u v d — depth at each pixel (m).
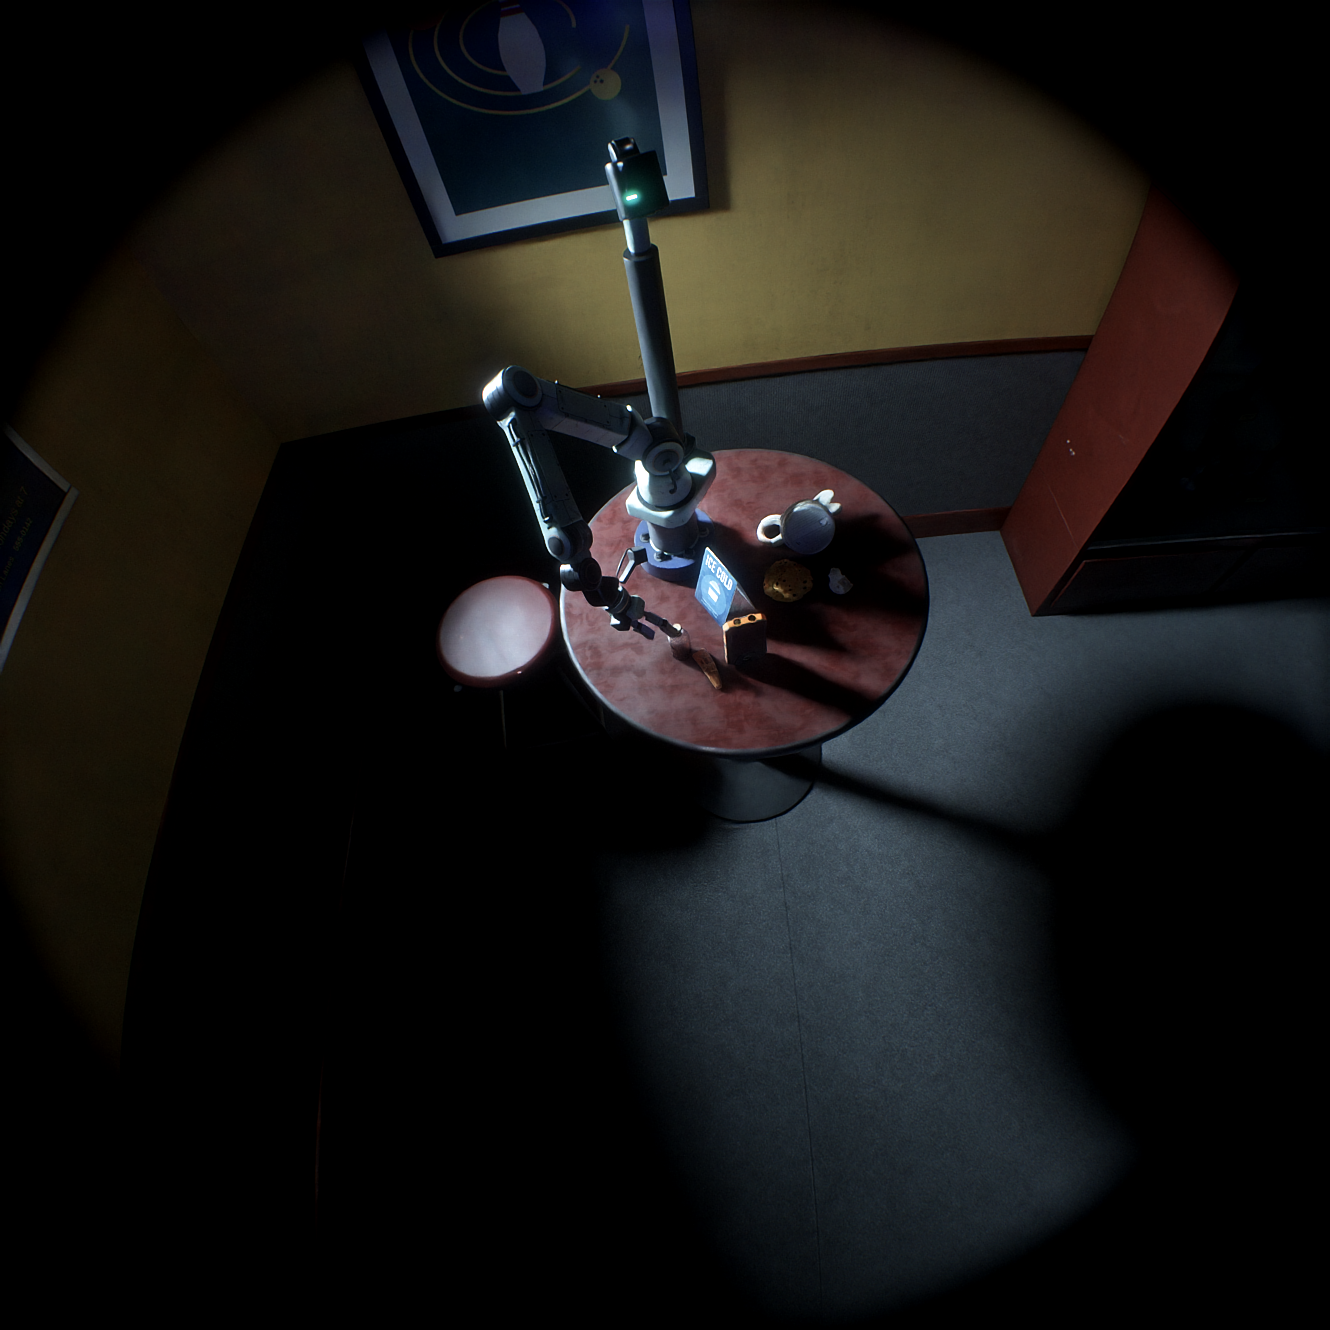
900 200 1.326
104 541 1.241
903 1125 1.607
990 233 1.387
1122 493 1.640
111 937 1.145
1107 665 2.133
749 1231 1.535
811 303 1.575
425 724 2.414
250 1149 1.384
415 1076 1.837
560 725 2.331
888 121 1.165
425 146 1.176
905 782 2.056
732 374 1.768
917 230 1.391
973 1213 1.465
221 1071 1.366
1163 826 1.856
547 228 1.361
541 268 1.463
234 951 1.498
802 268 1.486
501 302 1.538
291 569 1.921
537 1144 1.710
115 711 1.244
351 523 2.275
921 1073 1.663
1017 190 1.283
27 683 1.031
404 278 1.455
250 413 1.756
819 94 1.122
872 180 1.286
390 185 1.248
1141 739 1.995
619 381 1.783
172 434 1.451
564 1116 1.738
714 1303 1.449
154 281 1.353
